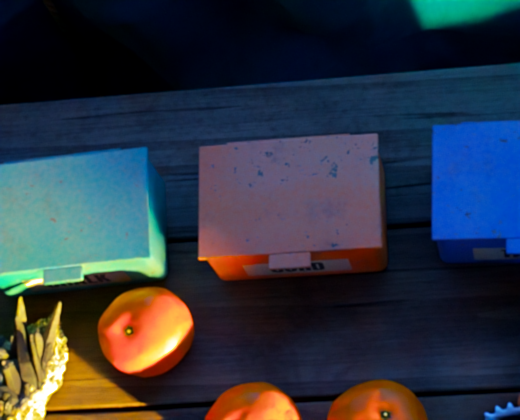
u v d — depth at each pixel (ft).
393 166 3.727
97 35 4.782
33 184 3.641
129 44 4.530
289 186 3.523
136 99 3.921
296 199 3.508
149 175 3.637
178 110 3.887
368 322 3.590
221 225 3.516
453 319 3.556
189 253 3.735
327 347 3.584
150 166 3.661
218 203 3.538
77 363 3.678
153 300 3.536
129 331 3.521
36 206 3.618
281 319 3.630
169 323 3.514
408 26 4.576
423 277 3.607
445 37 5.147
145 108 3.906
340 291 3.630
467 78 3.780
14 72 4.717
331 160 3.529
